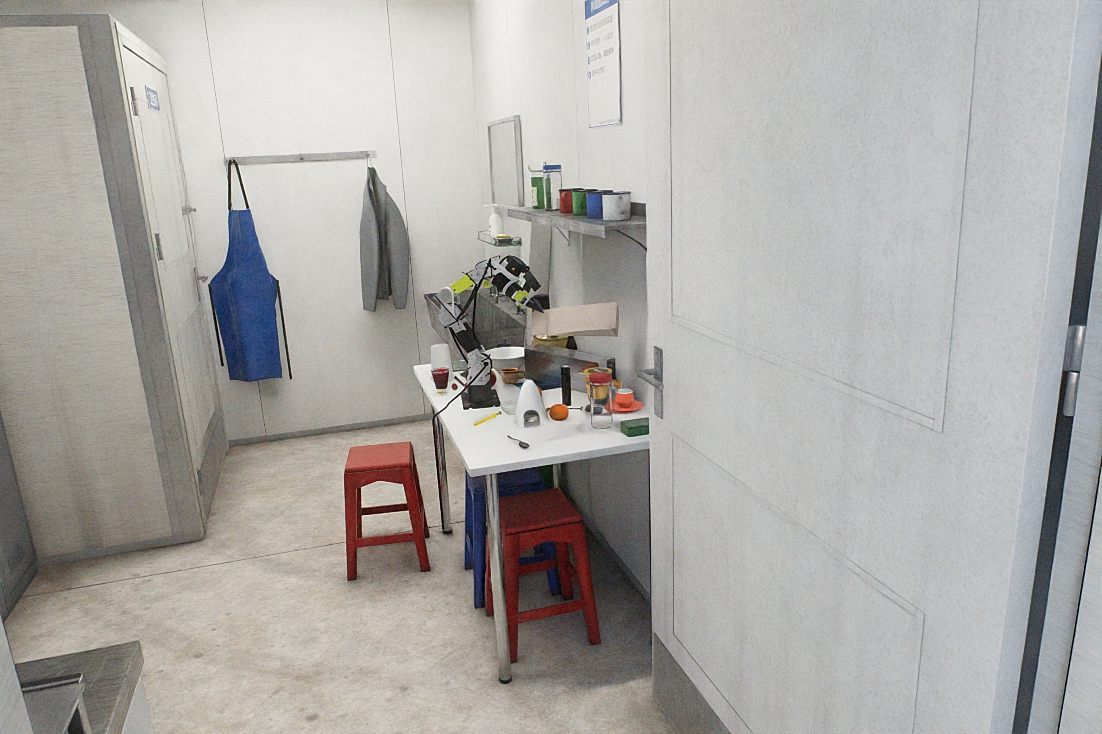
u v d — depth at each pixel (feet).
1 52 9.042
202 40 13.133
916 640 3.731
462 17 14.268
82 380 10.156
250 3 13.210
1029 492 3.070
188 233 13.317
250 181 13.887
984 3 2.937
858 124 3.702
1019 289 2.950
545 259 11.055
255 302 14.012
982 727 3.390
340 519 11.566
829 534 4.334
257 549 10.756
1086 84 2.673
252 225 13.577
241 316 13.943
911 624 3.765
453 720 7.257
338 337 15.007
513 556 7.853
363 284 14.585
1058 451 3.595
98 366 10.173
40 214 9.562
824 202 4.024
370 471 9.626
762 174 4.544
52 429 10.189
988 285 3.088
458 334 8.578
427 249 15.103
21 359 9.884
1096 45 2.646
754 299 4.798
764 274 4.655
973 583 3.349
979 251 3.110
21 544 9.881
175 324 11.180
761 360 4.806
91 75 9.363
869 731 4.186
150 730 3.917
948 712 3.585
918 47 3.282
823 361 4.199
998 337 3.072
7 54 9.064
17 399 9.980
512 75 11.921
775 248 4.510
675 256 5.787
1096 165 3.250
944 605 3.534
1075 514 3.033
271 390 14.875
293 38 13.535
